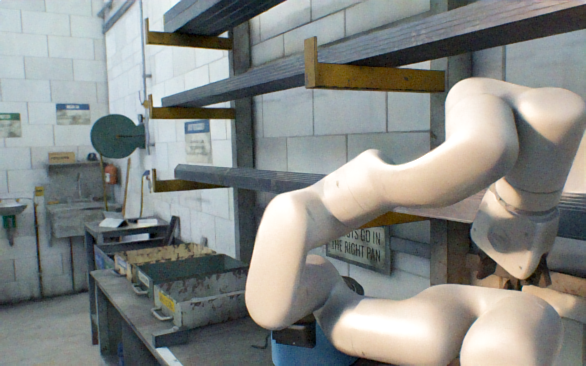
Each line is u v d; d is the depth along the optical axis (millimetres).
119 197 4899
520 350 557
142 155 4038
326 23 1765
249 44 2286
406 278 1504
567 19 713
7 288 4679
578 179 1042
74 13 4815
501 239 677
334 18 1723
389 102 1516
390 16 1487
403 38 905
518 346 559
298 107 1961
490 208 676
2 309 4542
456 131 543
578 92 1030
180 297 1709
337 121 1749
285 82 1372
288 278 669
